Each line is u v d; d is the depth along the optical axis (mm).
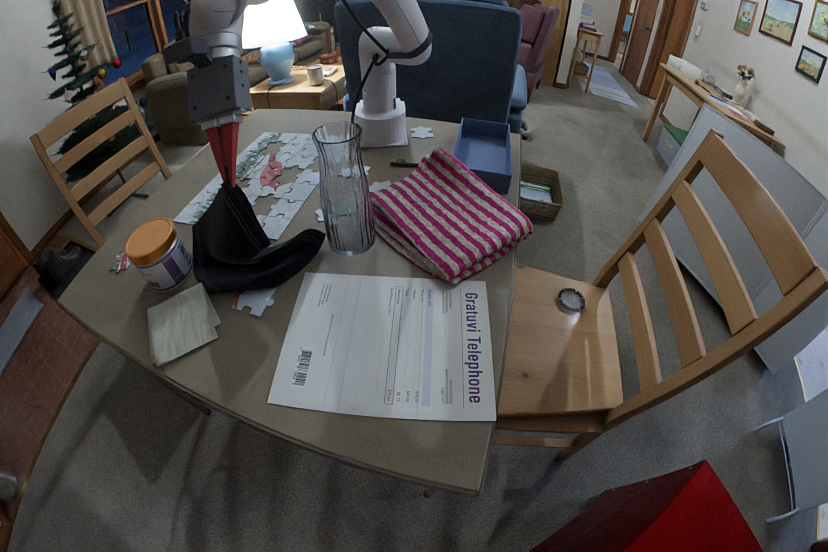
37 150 585
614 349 706
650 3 3014
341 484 878
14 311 1157
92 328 423
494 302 485
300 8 3710
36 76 1095
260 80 2404
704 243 461
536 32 2318
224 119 385
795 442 642
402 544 758
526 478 886
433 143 799
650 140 2566
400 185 622
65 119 647
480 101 1210
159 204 650
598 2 4263
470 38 993
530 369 682
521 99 1288
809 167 1000
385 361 421
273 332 445
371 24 1024
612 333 736
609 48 4835
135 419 930
